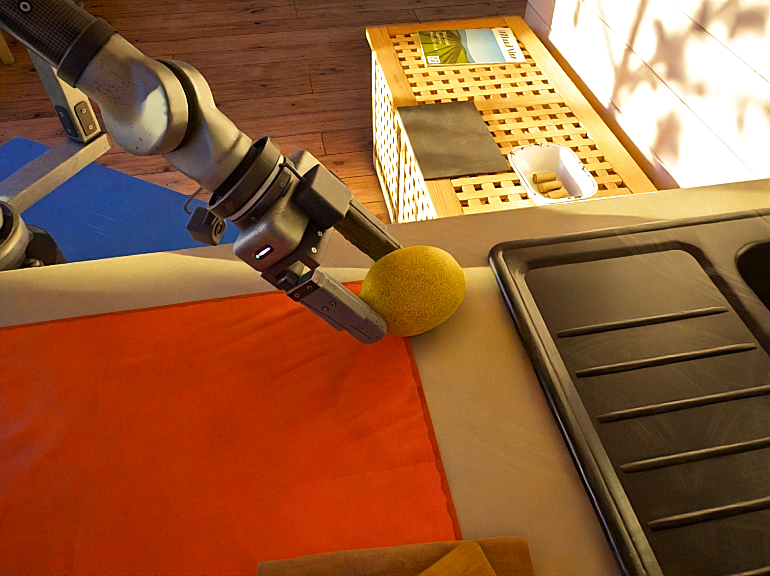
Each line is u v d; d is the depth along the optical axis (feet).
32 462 1.414
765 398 1.543
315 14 9.909
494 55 5.523
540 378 1.567
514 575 1.219
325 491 1.370
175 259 1.879
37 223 2.624
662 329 1.694
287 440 1.457
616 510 1.327
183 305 1.747
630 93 4.625
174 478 1.389
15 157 2.951
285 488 1.375
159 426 1.480
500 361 1.624
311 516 1.332
